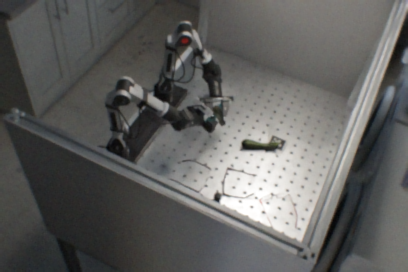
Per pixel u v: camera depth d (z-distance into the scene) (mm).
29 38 2562
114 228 1469
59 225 1685
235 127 2206
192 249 1317
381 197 1717
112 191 1285
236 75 2428
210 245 1248
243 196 1972
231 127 2204
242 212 1923
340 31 2137
